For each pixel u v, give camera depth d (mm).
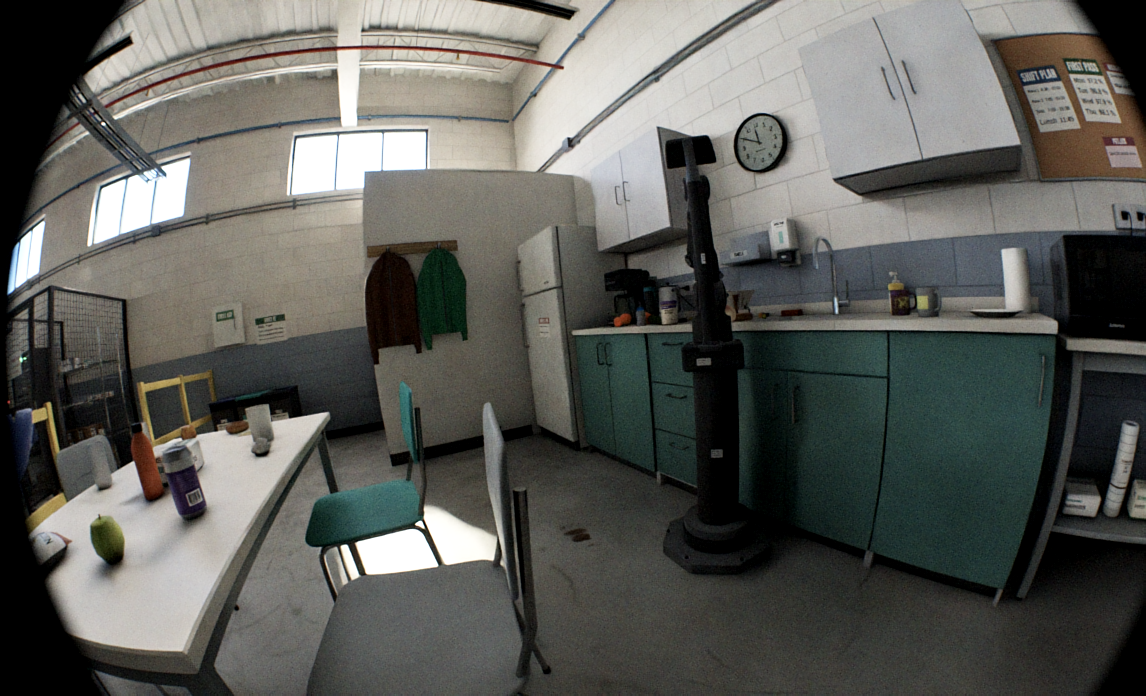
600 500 2037
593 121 3079
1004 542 633
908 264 1286
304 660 781
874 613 861
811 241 1688
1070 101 396
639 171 2233
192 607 193
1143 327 262
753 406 1489
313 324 3544
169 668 114
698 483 1445
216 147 2542
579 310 2790
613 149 2914
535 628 471
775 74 1578
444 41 3278
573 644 1006
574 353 2787
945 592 803
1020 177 748
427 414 2933
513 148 4674
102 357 1842
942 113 785
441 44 3351
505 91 4514
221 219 2764
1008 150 636
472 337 3110
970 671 476
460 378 3072
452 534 1737
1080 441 648
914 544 913
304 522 1762
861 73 987
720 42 1792
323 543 842
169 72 1450
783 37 1450
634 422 2235
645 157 2160
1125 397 449
